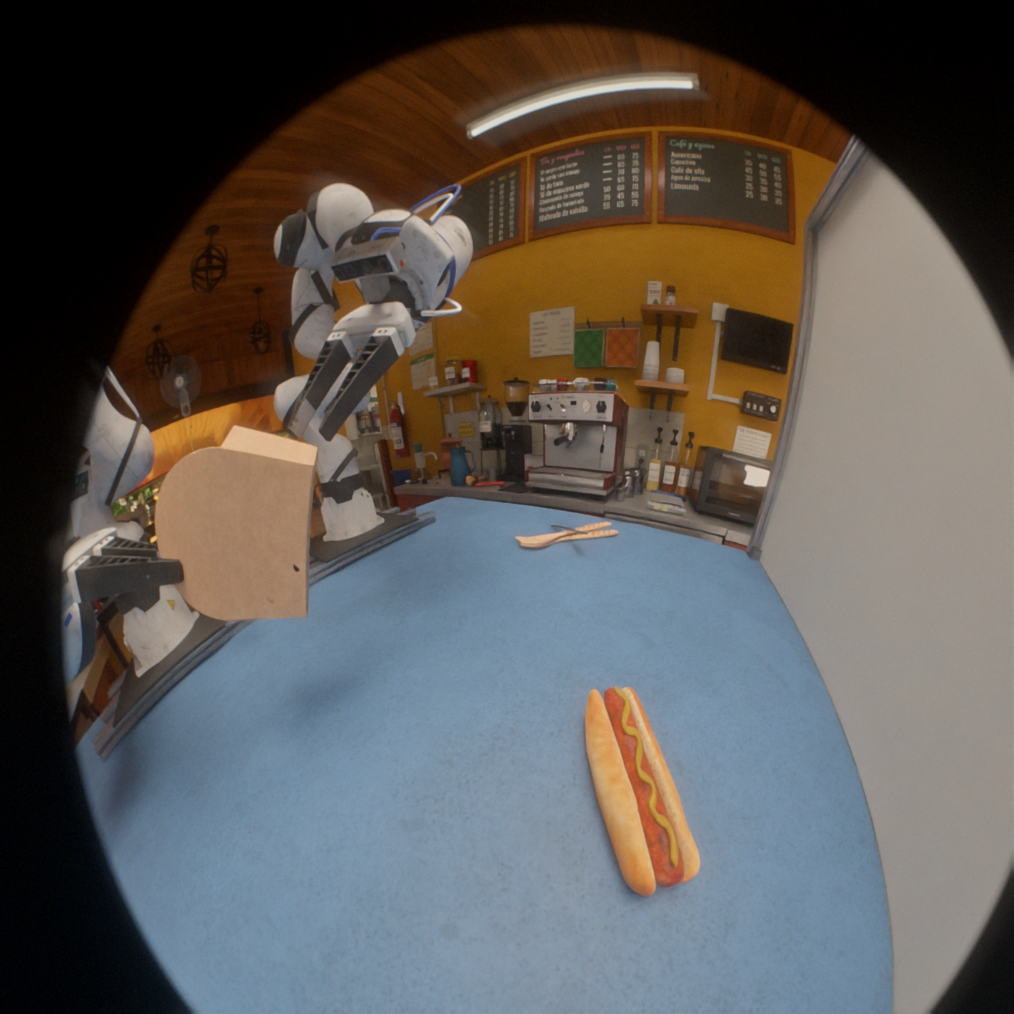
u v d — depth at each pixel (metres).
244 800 0.138
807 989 0.068
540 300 1.123
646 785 0.164
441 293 0.224
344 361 0.191
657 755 0.182
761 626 0.388
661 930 0.123
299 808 0.154
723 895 0.134
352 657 0.304
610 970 0.108
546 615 0.395
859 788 0.167
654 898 0.139
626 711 0.205
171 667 0.183
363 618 0.372
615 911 0.135
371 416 3.318
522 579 0.482
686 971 0.102
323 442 0.452
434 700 0.265
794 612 0.405
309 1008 0.053
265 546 0.141
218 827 0.108
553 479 1.098
